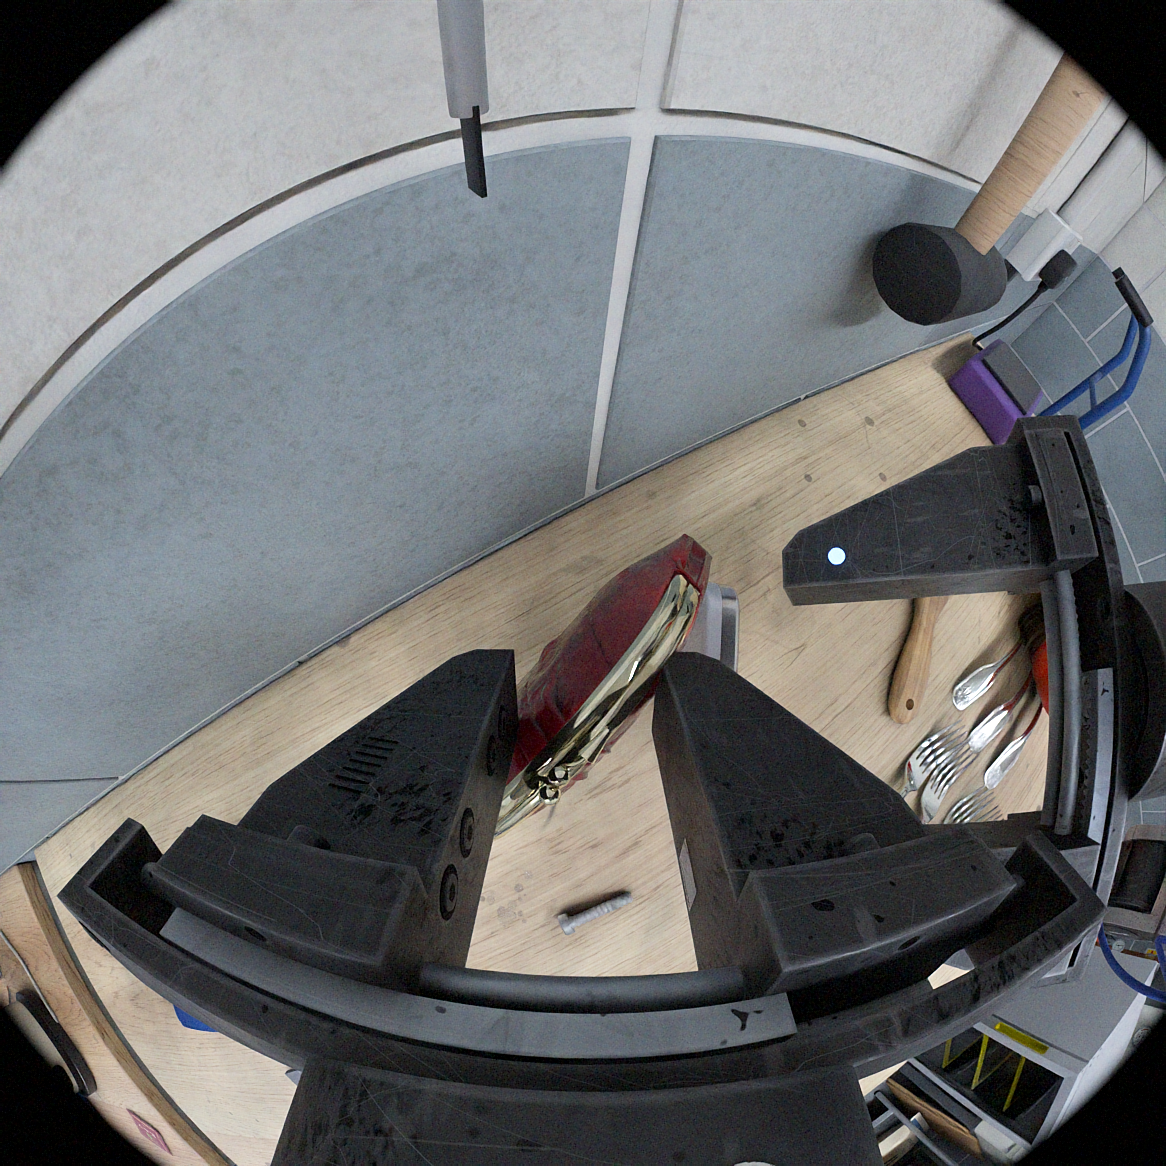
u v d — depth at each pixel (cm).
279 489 12.1
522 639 25.9
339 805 5.4
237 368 7.7
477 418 15.4
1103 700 5.1
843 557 9.6
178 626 13.6
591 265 11.2
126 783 20.2
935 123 7.4
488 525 24.0
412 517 18.8
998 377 30.5
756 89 6.3
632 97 6.1
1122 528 64.9
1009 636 28.1
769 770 6.5
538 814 23.1
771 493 29.7
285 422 10.1
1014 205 8.4
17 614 6.2
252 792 21.8
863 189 11.2
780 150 8.7
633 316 14.4
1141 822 61.1
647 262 12.0
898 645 27.2
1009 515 7.3
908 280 14.2
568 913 21.5
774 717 8.0
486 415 15.5
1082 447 6.0
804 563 10.2
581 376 16.4
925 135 8.2
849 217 12.9
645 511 28.6
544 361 14.4
